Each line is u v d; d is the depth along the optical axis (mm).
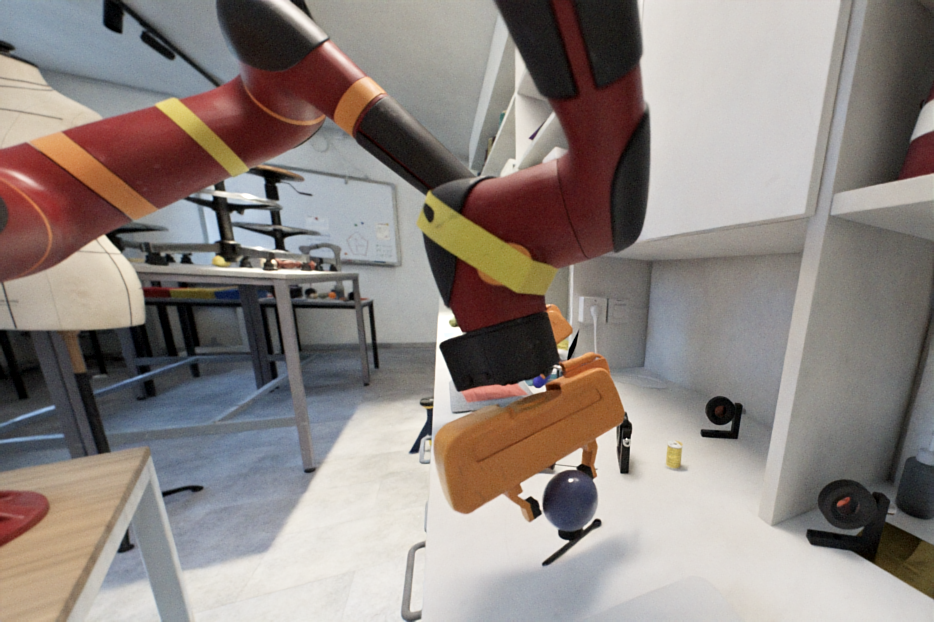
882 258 435
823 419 456
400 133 523
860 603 349
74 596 306
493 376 302
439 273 281
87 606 324
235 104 540
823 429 462
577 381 360
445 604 320
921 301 506
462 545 391
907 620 333
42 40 2577
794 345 411
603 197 250
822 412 451
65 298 1083
